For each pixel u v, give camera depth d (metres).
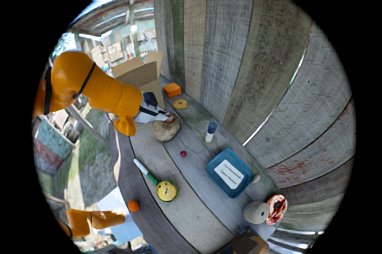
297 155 0.161
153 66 0.262
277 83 0.151
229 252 0.116
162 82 0.667
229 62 0.236
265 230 0.152
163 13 0.233
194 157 0.345
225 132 0.410
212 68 0.308
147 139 0.380
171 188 0.250
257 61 0.163
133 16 0.482
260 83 0.195
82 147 1.091
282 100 0.161
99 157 1.059
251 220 0.161
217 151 0.359
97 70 0.069
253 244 0.088
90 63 0.051
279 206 0.181
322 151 0.073
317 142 0.089
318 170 0.082
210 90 0.391
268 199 0.218
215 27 0.173
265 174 0.296
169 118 0.335
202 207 0.244
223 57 0.240
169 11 0.205
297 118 0.138
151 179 0.274
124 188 0.253
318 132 0.083
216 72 0.305
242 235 0.156
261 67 0.165
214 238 0.172
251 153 0.357
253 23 0.089
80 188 0.605
